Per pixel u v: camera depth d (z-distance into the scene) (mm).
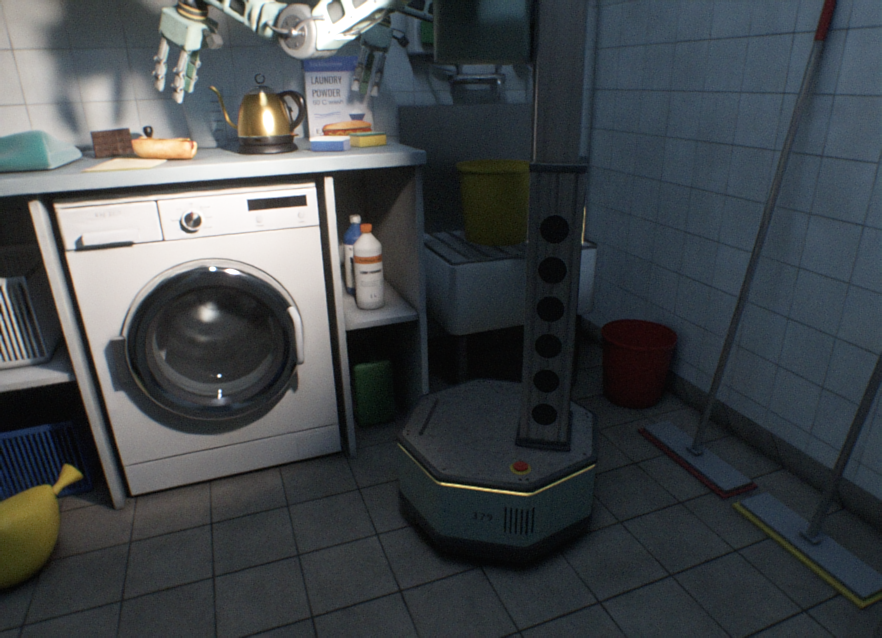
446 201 2240
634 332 2186
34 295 1457
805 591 1302
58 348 1582
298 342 1547
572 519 1390
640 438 1893
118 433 1546
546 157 1168
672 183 1993
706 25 1745
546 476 1300
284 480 1713
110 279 1407
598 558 1415
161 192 1380
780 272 1645
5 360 1507
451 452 1389
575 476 1339
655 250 2128
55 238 1361
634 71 2077
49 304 1566
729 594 1302
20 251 1701
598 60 2256
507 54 1065
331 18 1046
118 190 1396
